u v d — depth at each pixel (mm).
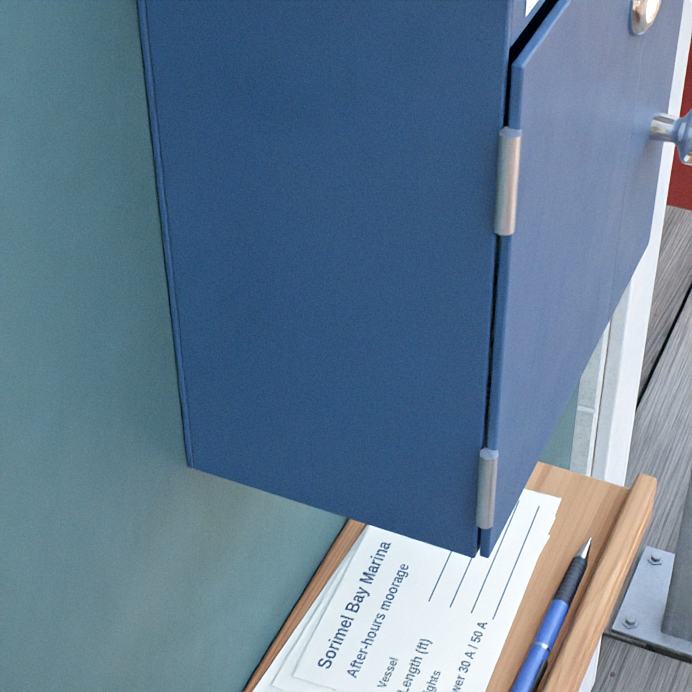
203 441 625
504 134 470
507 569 830
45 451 527
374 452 587
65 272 508
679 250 2665
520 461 604
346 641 795
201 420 618
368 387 567
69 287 513
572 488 879
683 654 2009
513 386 557
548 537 850
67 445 540
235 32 493
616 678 1987
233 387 598
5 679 544
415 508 597
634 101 623
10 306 482
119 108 512
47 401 519
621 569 822
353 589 821
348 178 510
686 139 659
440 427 564
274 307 561
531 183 502
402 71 476
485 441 641
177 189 546
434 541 604
